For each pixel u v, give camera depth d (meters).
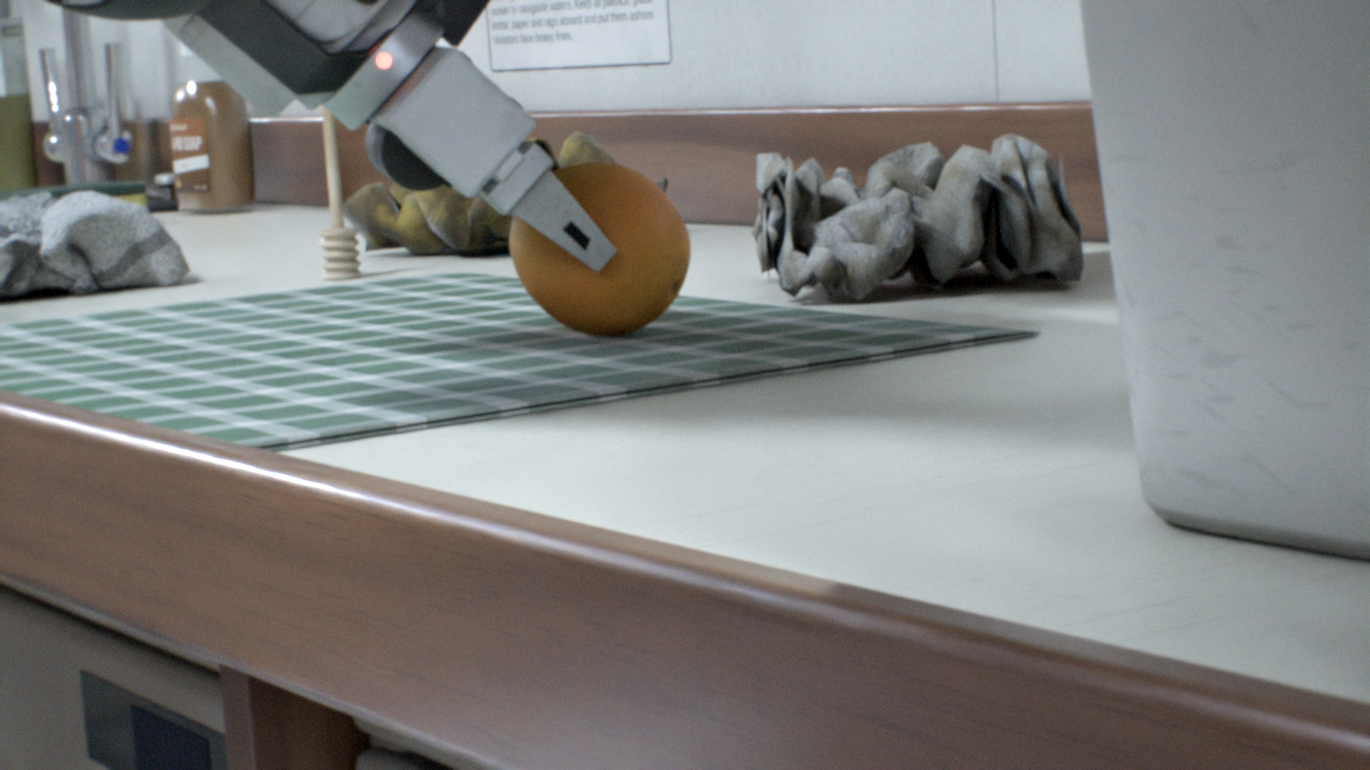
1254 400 0.526
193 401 0.849
